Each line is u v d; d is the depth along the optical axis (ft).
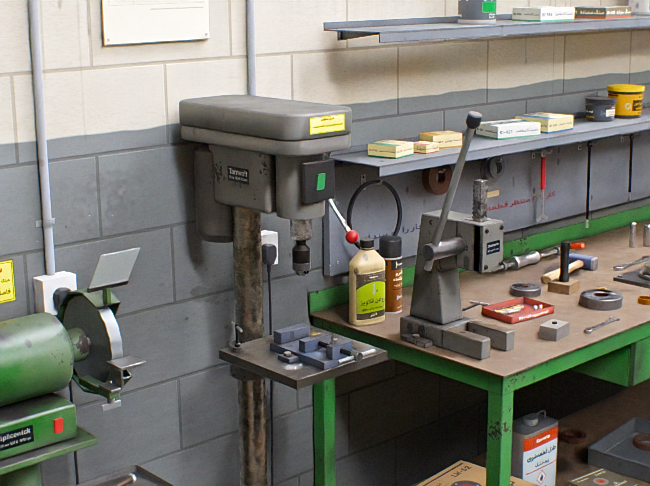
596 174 12.855
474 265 8.936
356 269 9.723
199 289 9.366
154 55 8.675
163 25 8.639
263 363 8.306
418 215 10.903
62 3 8.067
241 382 9.068
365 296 9.784
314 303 10.241
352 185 10.226
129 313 8.928
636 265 11.780
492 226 8.881
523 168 11.905
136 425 9.161
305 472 10.594
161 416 9.320
